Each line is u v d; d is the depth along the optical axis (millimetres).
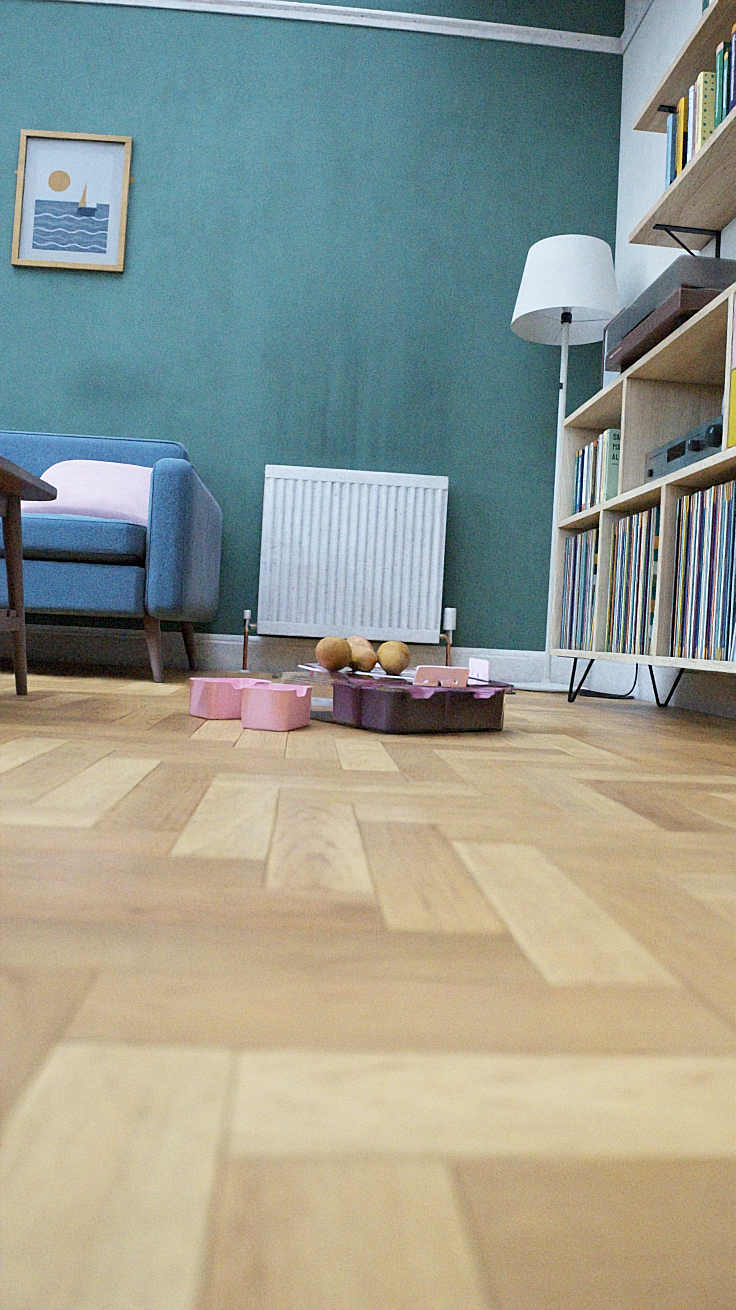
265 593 3082
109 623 3140
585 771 1113
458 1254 222
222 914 484
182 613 2306
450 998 386
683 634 1667
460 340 3209
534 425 3234
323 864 601
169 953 421
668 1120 292
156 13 3107
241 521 3166
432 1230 231
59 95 3089
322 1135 274
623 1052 341
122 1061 313
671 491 1731
